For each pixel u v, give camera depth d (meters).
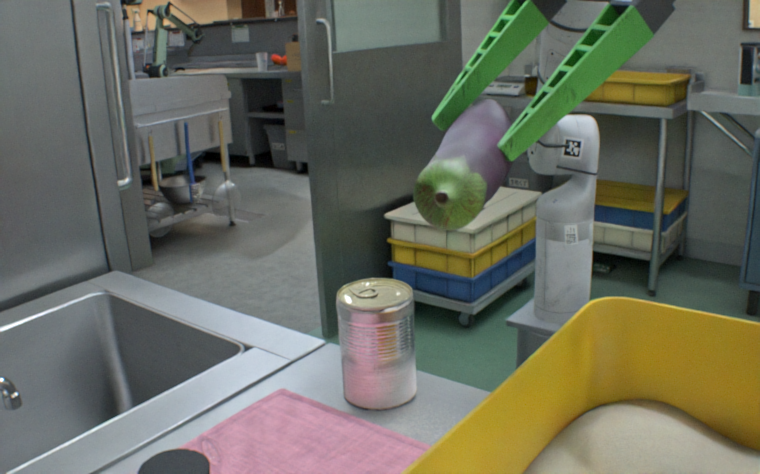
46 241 1.007
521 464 0.444
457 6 2.973
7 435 0.900
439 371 2.340
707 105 2.548
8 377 0.893
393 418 0.650
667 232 2.799
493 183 0.345
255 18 6.088
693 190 3.128
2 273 0.954
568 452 0.471
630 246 2.903
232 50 6.398
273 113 5.366
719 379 0.484
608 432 0.493
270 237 3.872
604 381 0.538
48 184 0.996
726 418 0.486
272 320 2.806
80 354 0.985
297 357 0.782
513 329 2.613
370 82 2.574
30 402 0.925
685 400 0.505
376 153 2.670
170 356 0.931
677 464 0.455
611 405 0.530
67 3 0.968
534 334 1.104
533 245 2.922
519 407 0.430
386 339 0.641
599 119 3.328
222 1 8.057
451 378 2.289
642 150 3.235
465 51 3.177
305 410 0.668
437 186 0.306
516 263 2.811
